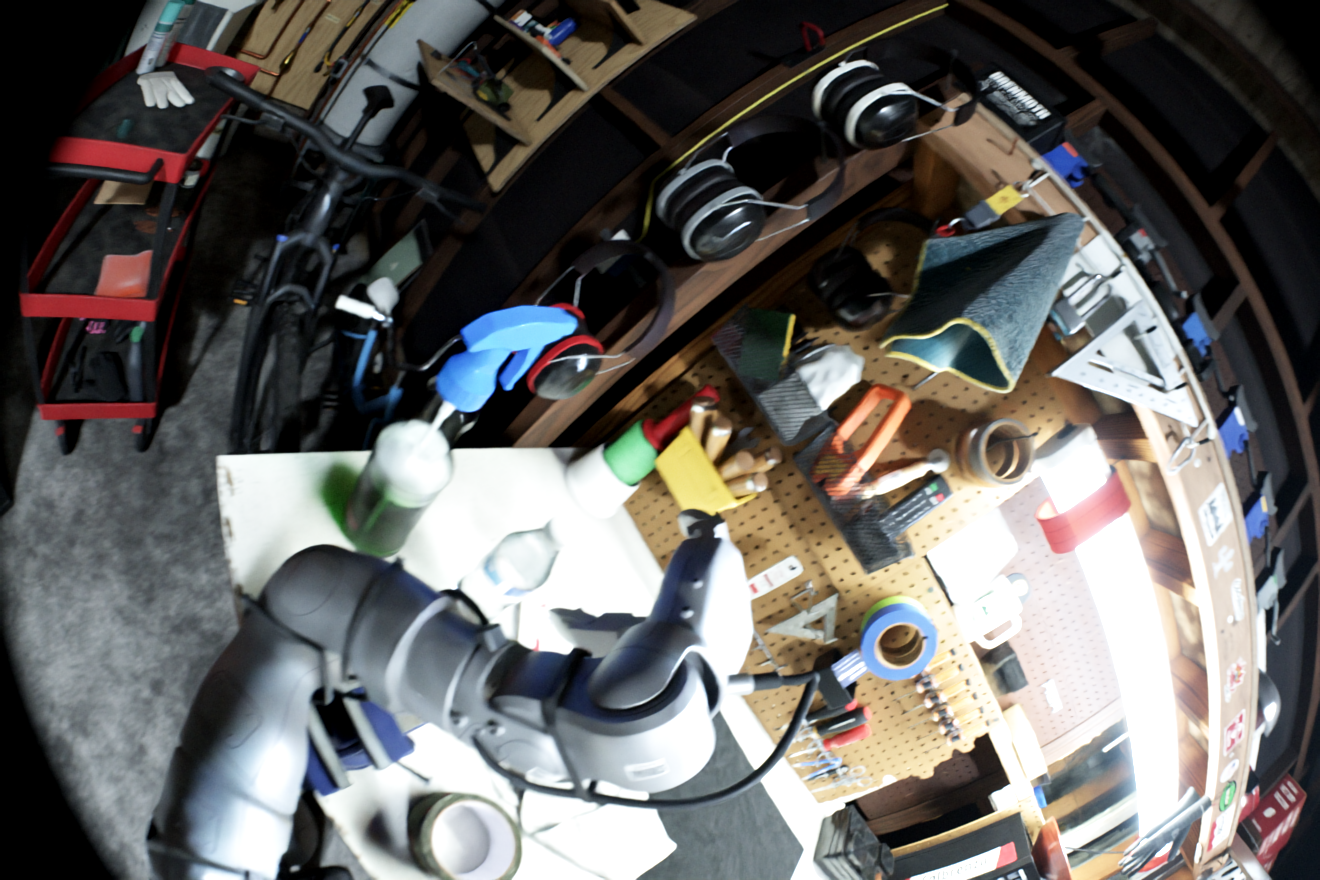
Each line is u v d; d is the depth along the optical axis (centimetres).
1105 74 44.0
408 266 146.1
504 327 25.5
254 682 8.8
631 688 14.0
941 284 37.3
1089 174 38.9
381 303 97.2
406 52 97.2
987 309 28.4
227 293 78.9
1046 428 52.7
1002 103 33.2
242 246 87.4
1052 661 60.5
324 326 123.4
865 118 33.1
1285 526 27.8
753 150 91.3
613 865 31.4
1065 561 60.4
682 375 80.5
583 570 63.5
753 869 44.9
